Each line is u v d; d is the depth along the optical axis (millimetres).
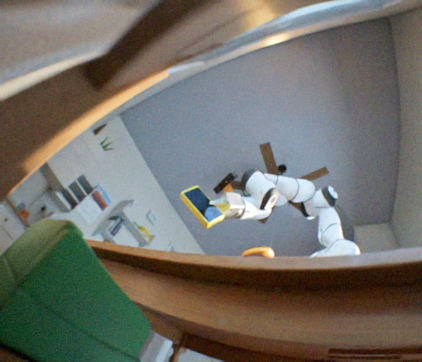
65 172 1204
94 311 237
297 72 2088
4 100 62
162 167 3047
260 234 3543
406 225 2153
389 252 214
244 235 3605
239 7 84
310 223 3267
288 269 272
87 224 2073
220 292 345
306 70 2056
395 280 212
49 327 175
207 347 865
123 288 436
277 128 2497
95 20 161
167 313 341
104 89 110
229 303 319
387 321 184
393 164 2330
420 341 142
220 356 802
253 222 3405
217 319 299
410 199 1994
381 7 758
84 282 237
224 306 317
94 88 109
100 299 251
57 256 212
